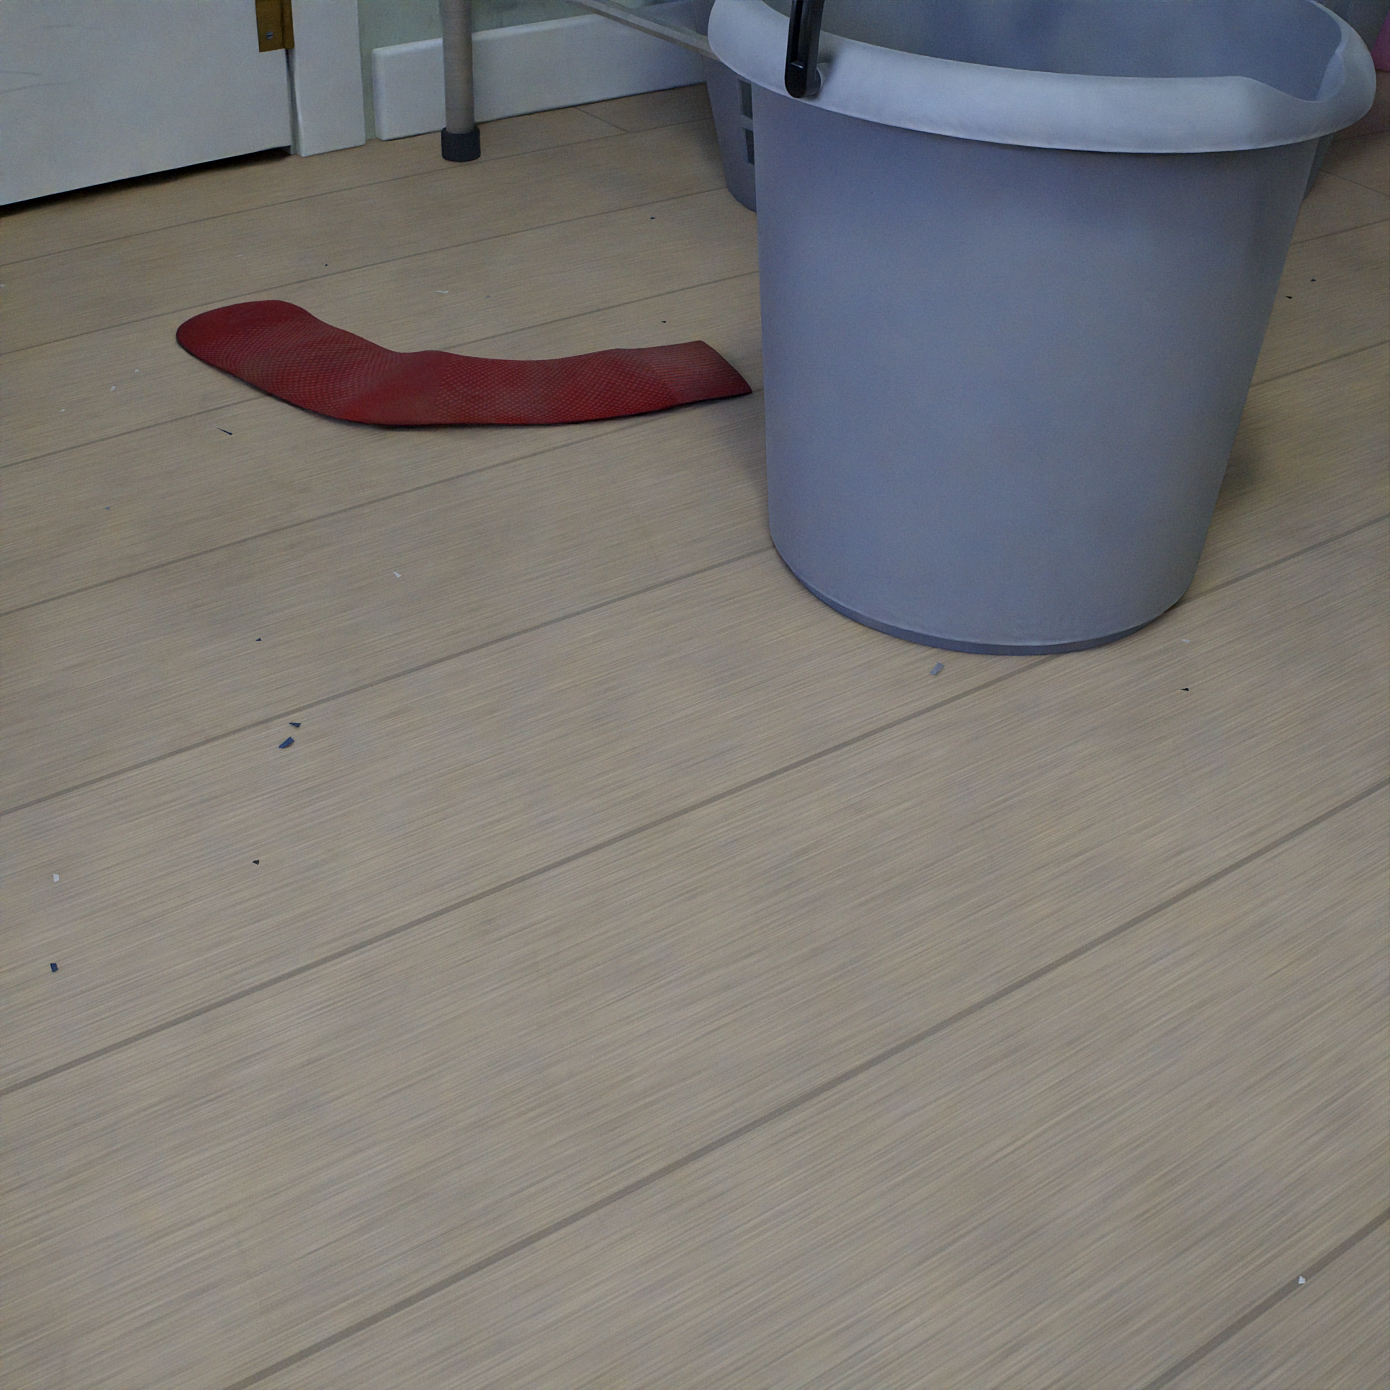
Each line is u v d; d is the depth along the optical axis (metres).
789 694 0.810
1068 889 0.706
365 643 0.835
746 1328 0.536
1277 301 1.210
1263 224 0.731
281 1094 0.608
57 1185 0.571
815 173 0.737
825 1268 0.555
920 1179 0.585
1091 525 0.791
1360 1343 0.533
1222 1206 0.577
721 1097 0.613
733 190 1.325
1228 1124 0.606
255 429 1.012
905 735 0.787
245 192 1.335
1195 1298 0.547
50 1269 0.544
